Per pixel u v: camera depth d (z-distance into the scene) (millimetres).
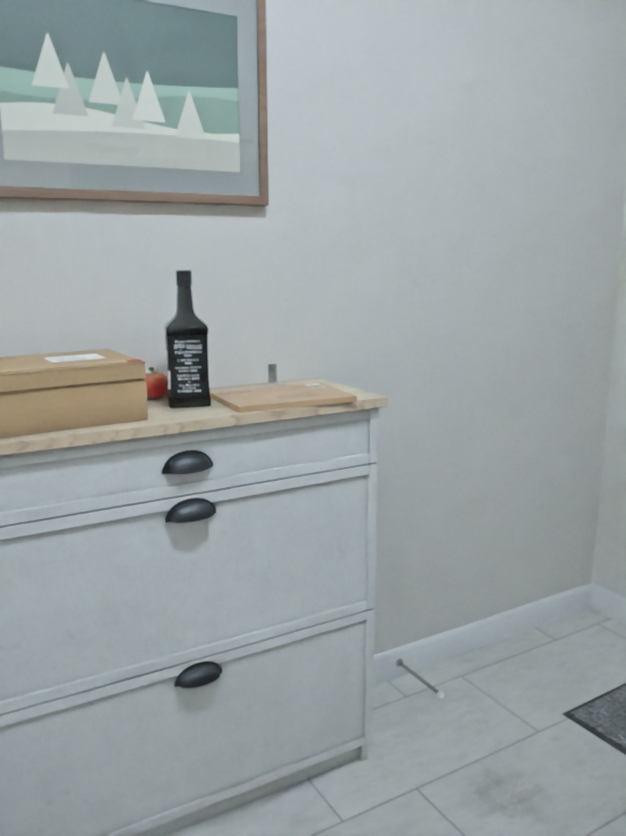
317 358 1782
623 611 2401
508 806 1601
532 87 1964
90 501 1271
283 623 1540
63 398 1233
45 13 1325
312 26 1609
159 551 1364
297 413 1433
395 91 1749
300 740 1629
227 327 1646
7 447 1168
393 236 1827
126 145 1446
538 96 1981
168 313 1570
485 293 2018
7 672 1260
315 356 1778
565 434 2303
